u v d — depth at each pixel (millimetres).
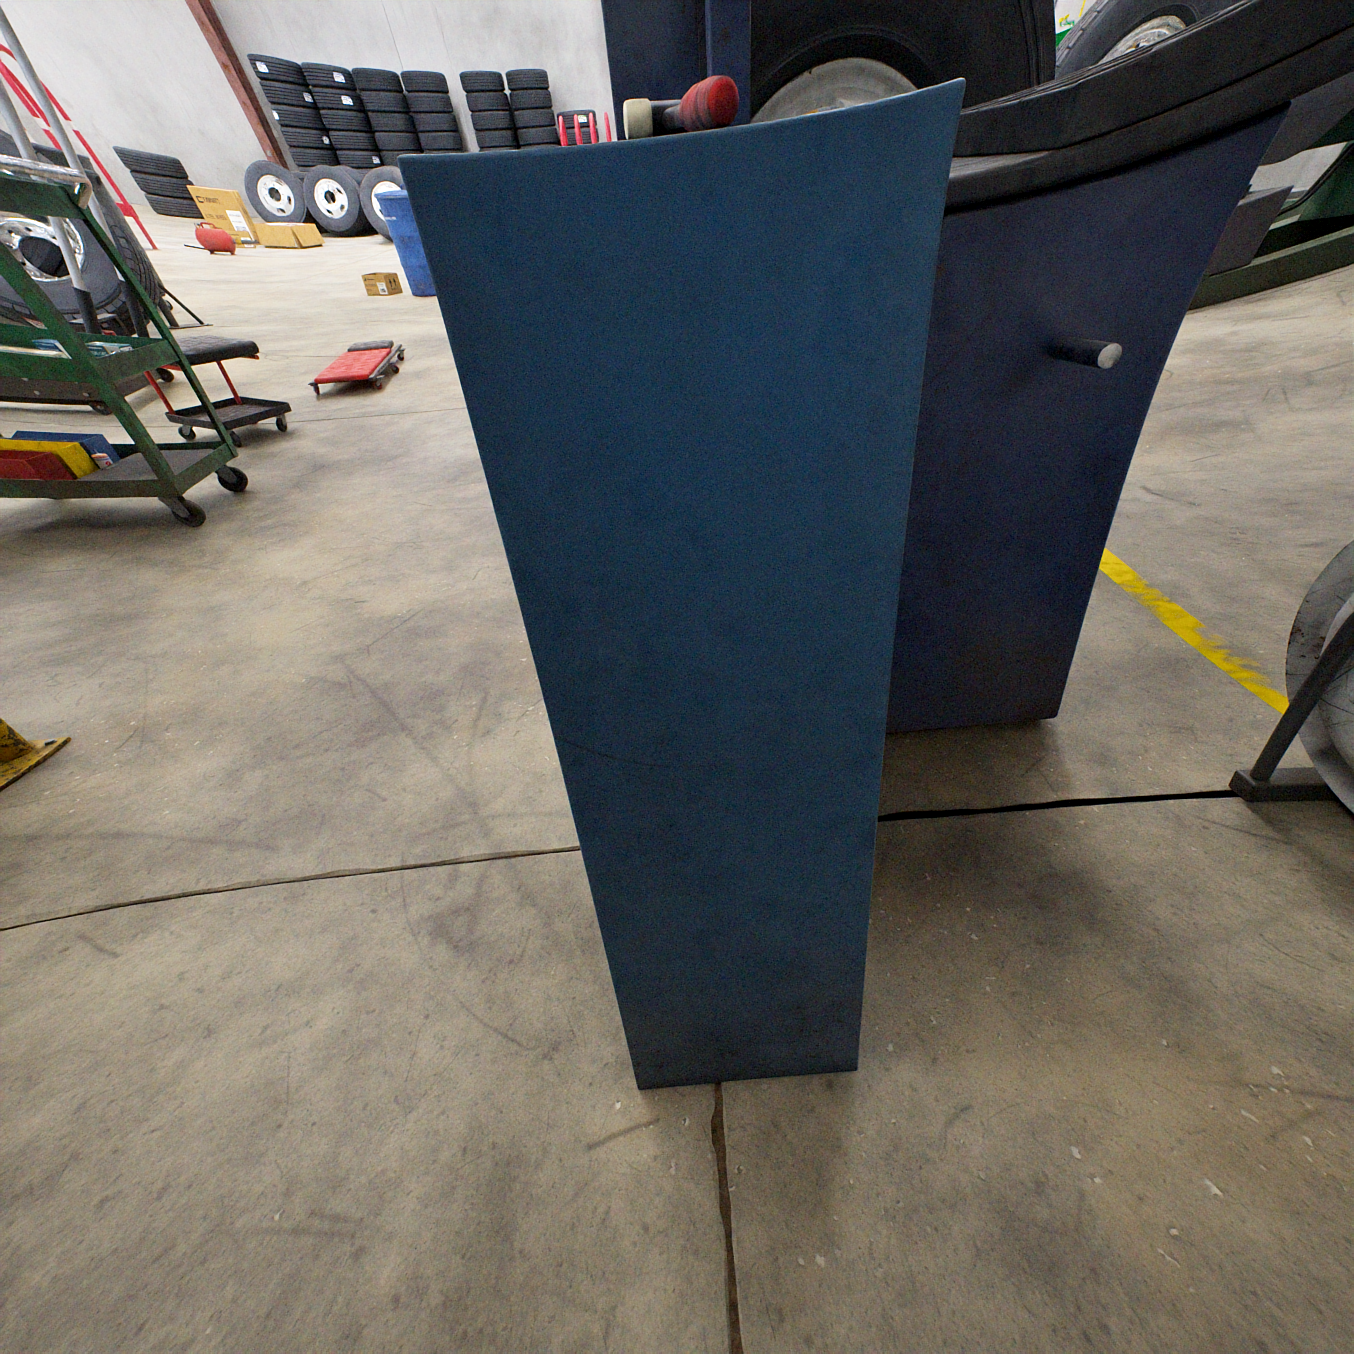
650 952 798
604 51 18865
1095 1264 822
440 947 1172
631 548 518
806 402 465
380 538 2569
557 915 1198
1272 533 2006
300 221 15194
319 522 2739
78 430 3887
